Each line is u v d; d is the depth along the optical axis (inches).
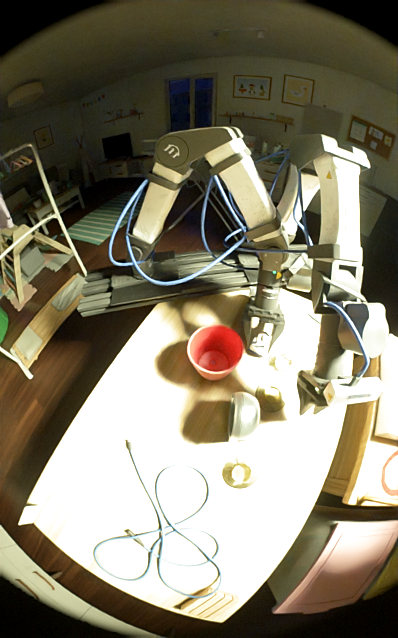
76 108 85.07
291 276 14.68
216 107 76.46
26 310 56.14
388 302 60.46
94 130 108.47
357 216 8.46
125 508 9.98
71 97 67.22
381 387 7.35
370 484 8.82
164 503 10.65
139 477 11.87
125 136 102.65
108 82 63.40
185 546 8.16
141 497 10.80
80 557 5.48
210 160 9.46
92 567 5.00
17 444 29.82
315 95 46.70
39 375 42.78
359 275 9.60
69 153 114.45
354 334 7.59
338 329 9.38
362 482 9.18
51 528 6.77
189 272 22.60
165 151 9.07
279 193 90.89
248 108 69.58
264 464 12.68
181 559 7.23
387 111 30.58
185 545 8.22
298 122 65.23
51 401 39.07
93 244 77.62
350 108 42.74
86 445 12.93
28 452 29.48
